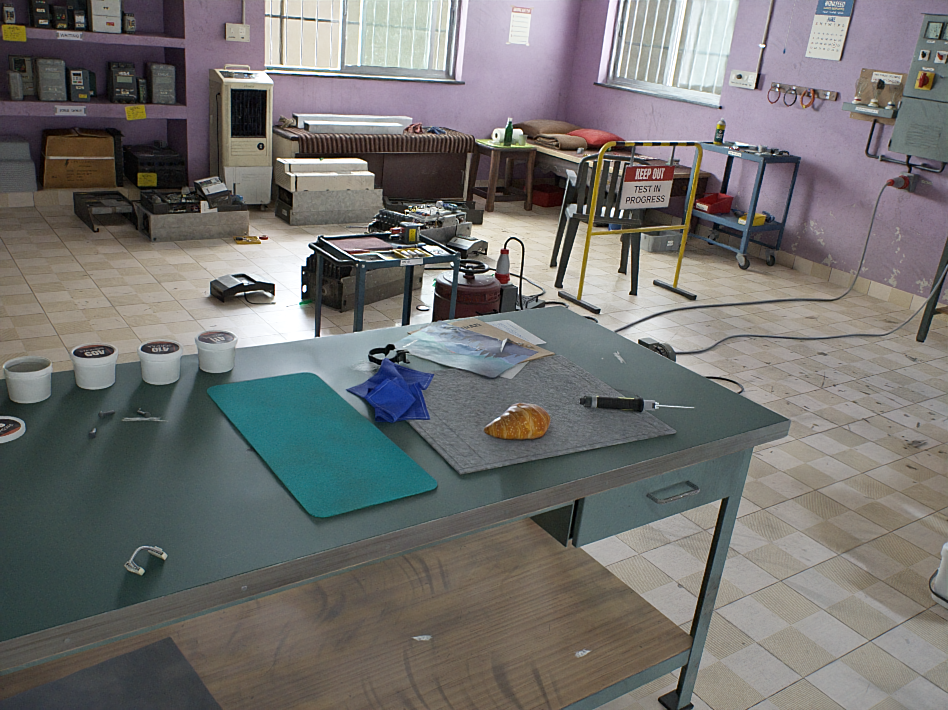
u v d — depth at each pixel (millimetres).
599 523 1608
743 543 2829
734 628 2419
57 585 1095
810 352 4651
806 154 6108
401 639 1953
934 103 5140
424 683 1834
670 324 4854
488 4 7221
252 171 6157
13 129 6040
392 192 6817
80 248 5063
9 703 1611
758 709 2136
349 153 6508
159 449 1434
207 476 1371
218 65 6177
